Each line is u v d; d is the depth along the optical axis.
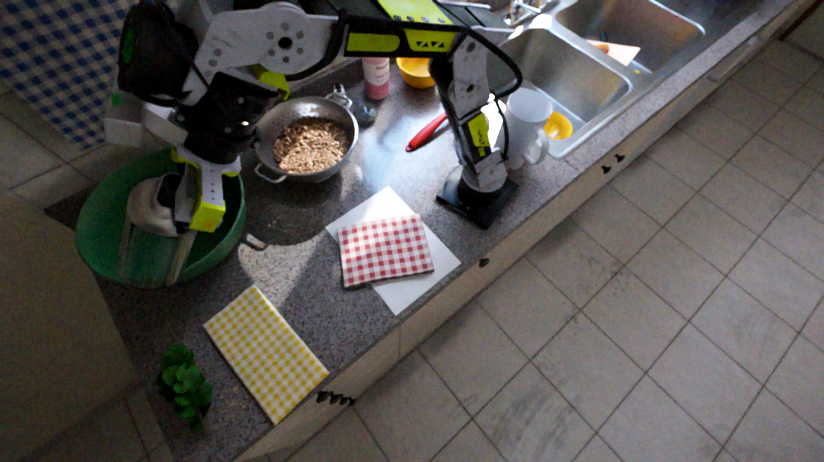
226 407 0.611
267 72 0.320
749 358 1.542
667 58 1.261
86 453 1.333
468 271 0.949
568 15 1.226
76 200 0.720
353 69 0.950
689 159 2.056
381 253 0.741
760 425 1.421
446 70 0.443
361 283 0.712
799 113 2.250
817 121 2.220
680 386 1.483
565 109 1.224
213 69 0.280
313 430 1.240
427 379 1.477
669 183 1.973
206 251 0.740
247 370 0.636
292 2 0.281
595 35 1.404
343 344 0.663
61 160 0.666
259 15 0.264
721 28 1.142
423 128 0.887
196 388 0.594
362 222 0.774
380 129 0.915
